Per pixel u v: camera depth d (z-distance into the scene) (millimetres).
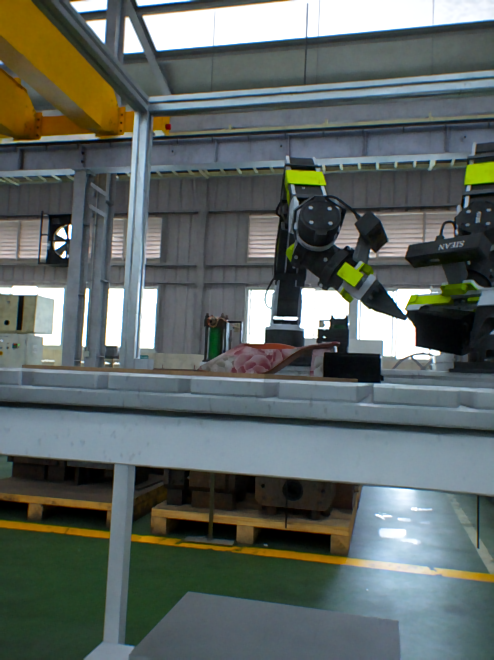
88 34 1264
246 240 15447
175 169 9203
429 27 10977
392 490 4903
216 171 10546
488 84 1365
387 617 2253
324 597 2427
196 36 11725
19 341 9239
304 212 873
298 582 2591
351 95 1438
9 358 9250
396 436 370
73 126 9390
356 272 827
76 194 9380
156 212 16120
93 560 2772
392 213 14702
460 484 359
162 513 3266
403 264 14486
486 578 2765
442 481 362
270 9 10980
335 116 9449
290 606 1102
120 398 405
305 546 3150
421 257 895
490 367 1194
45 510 3490
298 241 904
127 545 1474
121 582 1449
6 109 8795
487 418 350
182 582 2529
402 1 10548
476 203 897
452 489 360
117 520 1466
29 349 9306
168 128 9105
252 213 15635
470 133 8171
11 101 8907
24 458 3990
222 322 3527
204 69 12486
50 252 16638
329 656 911
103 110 8697
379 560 2964
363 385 445
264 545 3119
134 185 1551
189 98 1537
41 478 3989
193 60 12031
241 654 905
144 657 886
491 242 885
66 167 9551
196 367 15418
